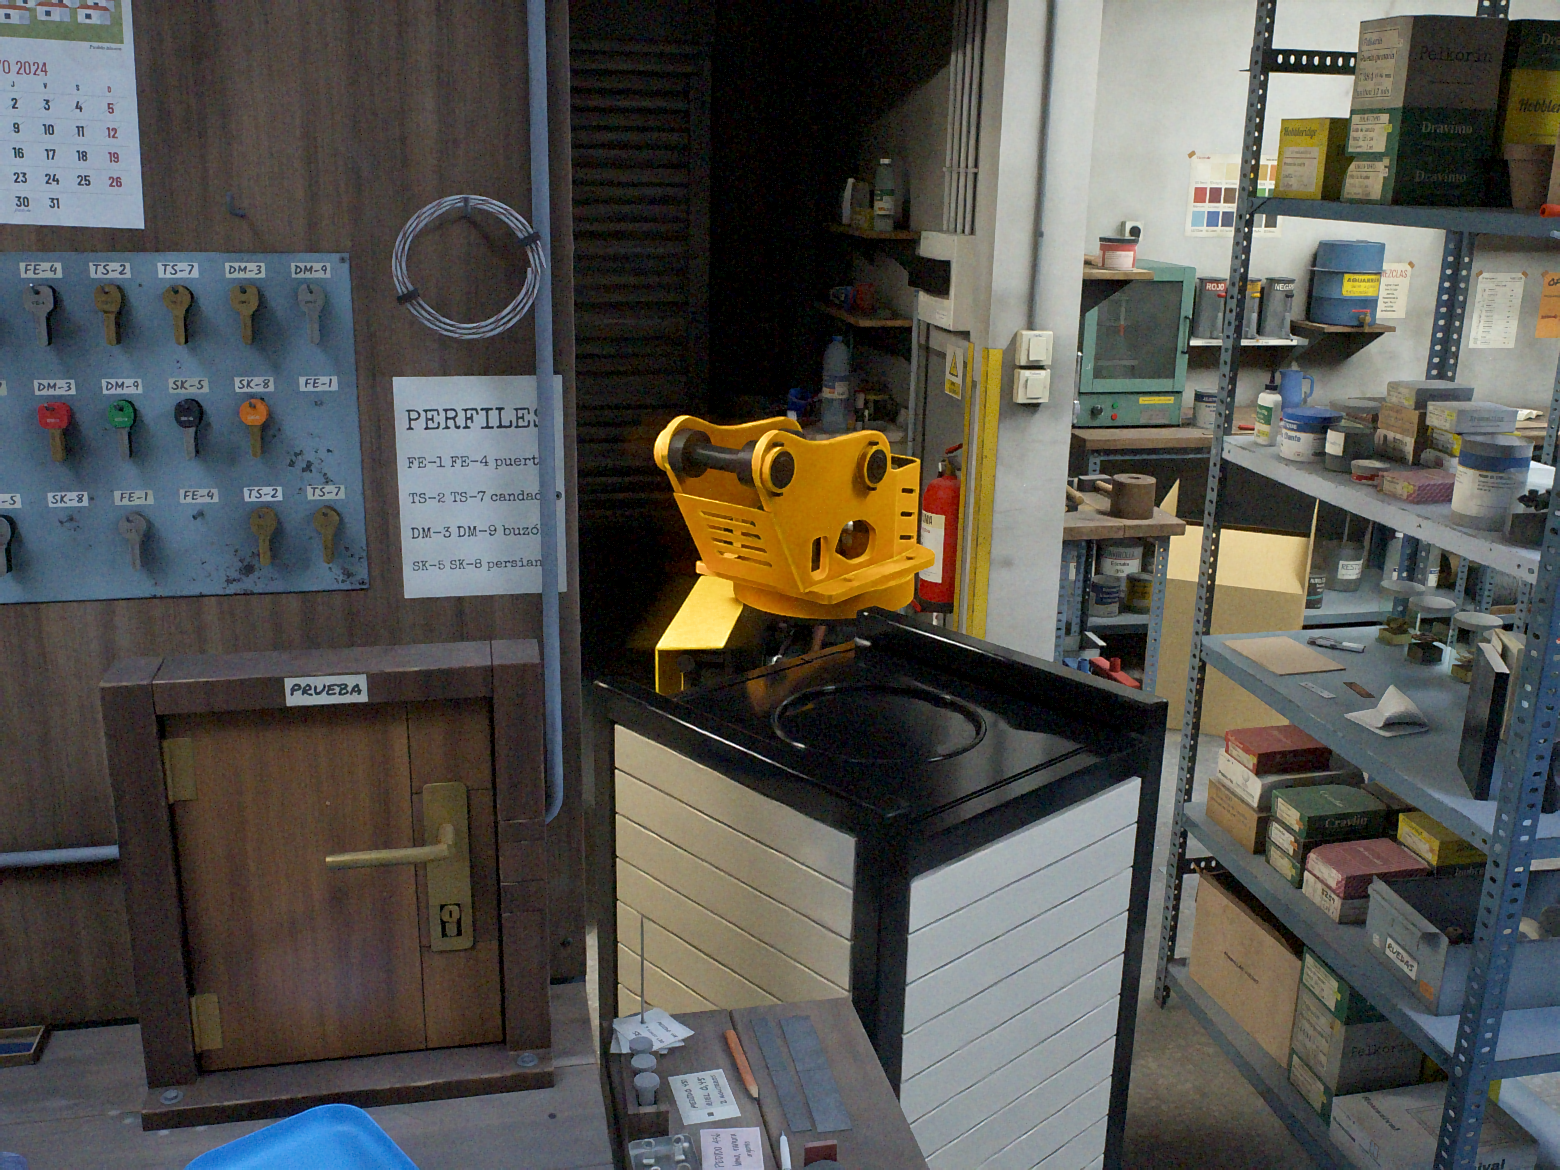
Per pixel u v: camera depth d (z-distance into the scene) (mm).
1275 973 2832
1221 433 2835
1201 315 5398
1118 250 3909
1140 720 2150
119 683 1260
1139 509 4146
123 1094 1398
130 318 1321
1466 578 5770
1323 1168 2588
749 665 3258
